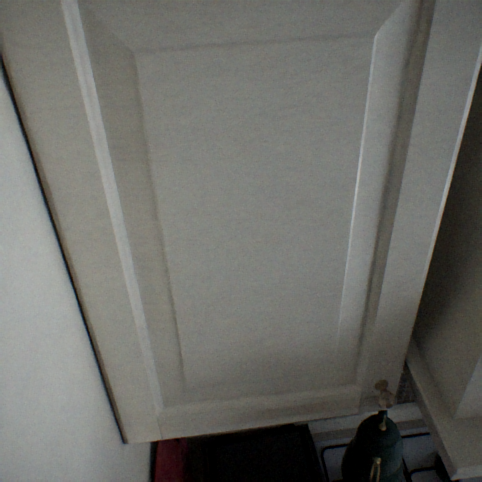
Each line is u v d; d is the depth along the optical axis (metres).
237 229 0.528
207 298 0.583
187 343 0.625
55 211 0.487
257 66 0.427
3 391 0.361
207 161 0.476
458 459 0.596
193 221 0.515
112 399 0.678
